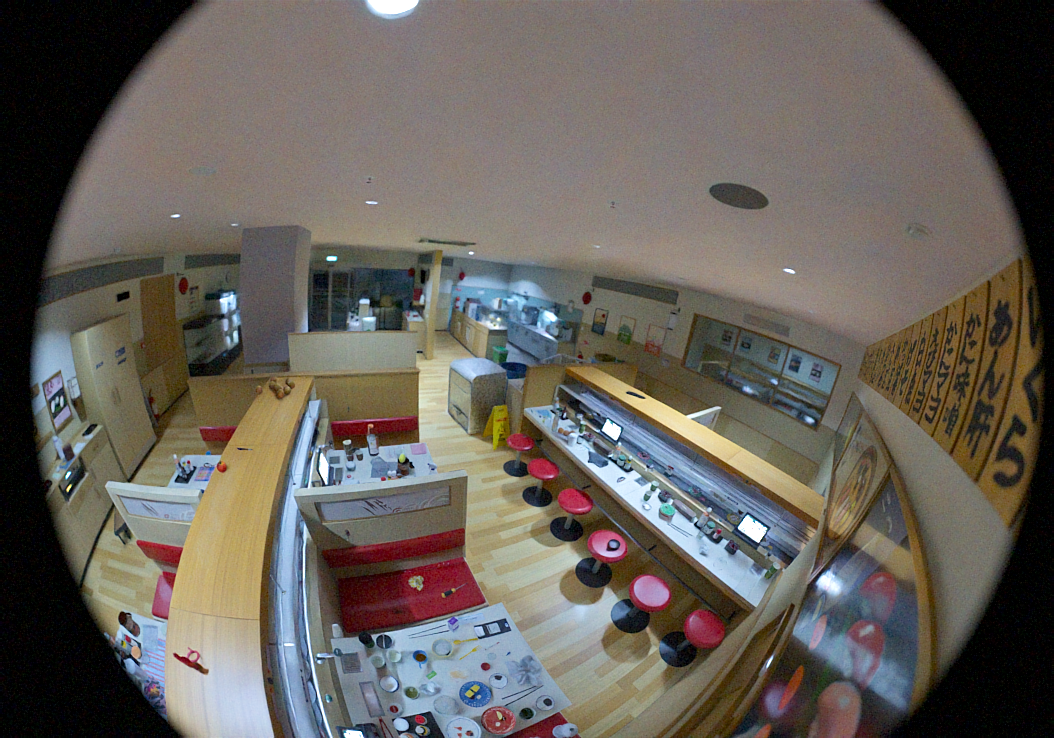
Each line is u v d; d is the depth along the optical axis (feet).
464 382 13.643
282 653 1.484
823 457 9.328
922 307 1.422
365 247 21.388
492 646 3.429
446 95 1.380
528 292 32.693
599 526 9.495
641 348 19.856
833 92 0.359
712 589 6.059
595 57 0.892
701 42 0.547
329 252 23.944
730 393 14.271
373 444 7.487
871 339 5.588
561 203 4.282
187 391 9.405
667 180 2.396
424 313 24.259
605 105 1.374
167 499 1.848
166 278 6.188
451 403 15.066
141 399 4.143
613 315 21.981
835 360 8.944
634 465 9.285
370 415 9.117
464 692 2.478
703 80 0.818
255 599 1.584
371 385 8.810
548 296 29.352
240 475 3.171
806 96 0.513
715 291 12.213
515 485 11.092
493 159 2.699
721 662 2.766
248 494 2.935
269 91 0.703
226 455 3.369
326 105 1.181
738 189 1.941
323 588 3.420
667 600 5.206
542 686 2.796
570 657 4.767
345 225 8.043
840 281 2.847
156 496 1.651
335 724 1.100
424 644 3.177
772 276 4.831
